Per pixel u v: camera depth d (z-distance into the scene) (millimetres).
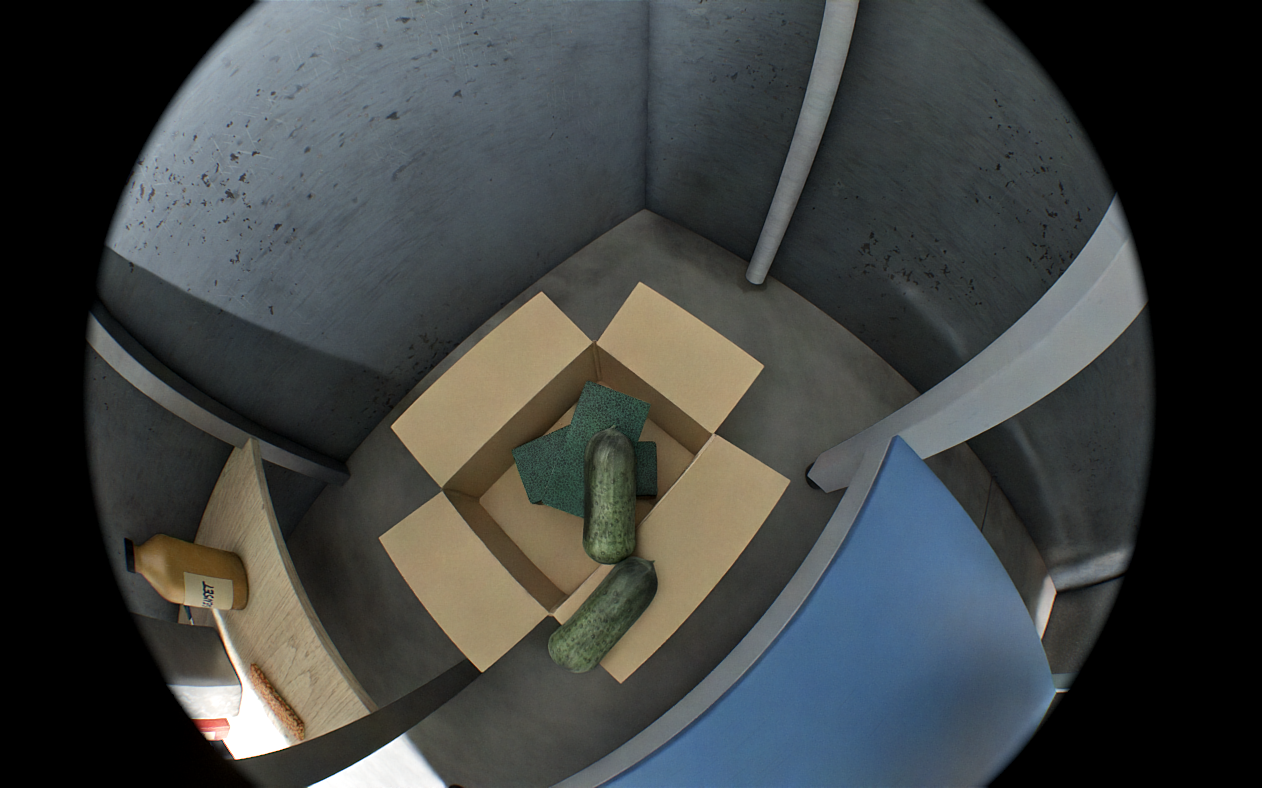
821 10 155
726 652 364
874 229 403
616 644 270
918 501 226
